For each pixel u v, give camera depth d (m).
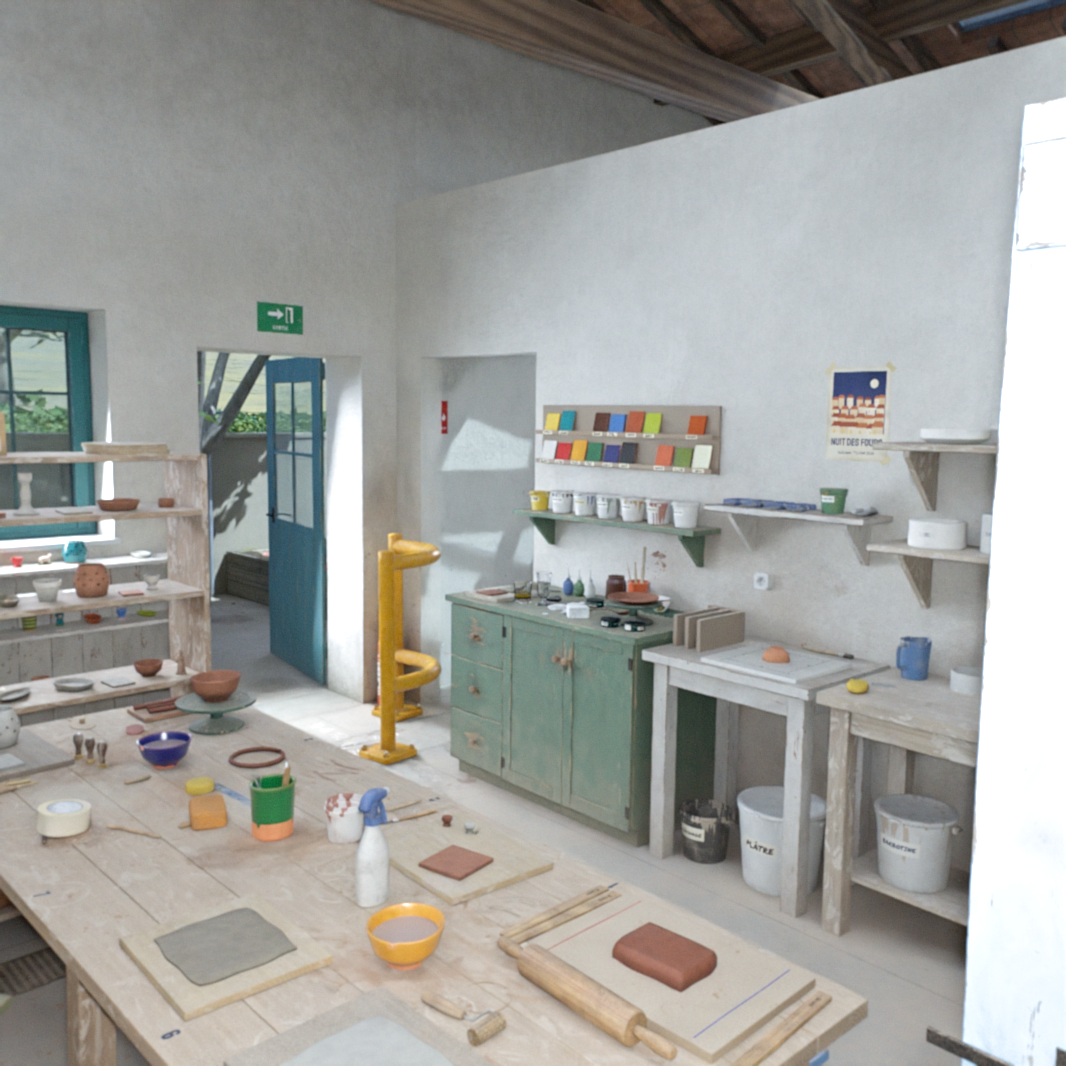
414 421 6.023
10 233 4.643
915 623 3.792
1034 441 1.123
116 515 3.490
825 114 3.927
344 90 5.715
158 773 2.871
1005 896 1.183
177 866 2.293
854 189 3.858
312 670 6.678
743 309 4.257
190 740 2.930
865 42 6.046
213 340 5.328
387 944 1.838
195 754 3.026
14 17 4.584
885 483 3.841
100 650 5.071
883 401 3.824
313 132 5.609
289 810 2.444
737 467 4.332
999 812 1.180
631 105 7.279
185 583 3.845
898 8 6.048
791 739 3.601
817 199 3.974
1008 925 1.183
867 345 3.858
